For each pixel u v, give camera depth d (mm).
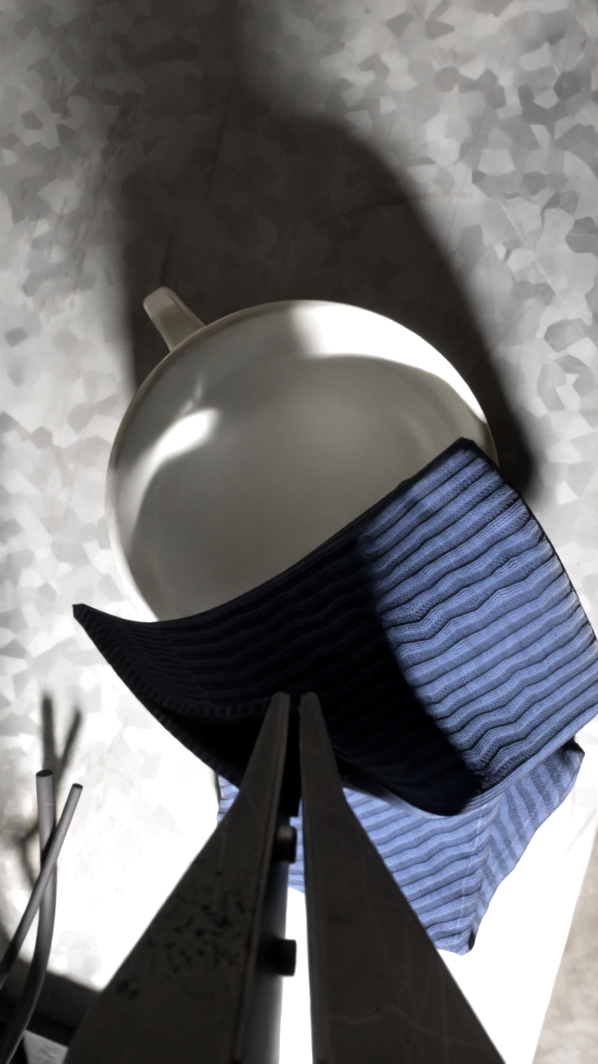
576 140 280
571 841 263
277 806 133
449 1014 101
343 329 241
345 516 271
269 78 295
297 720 159
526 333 277
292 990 270
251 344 250
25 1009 257
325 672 219
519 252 279
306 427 275
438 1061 96
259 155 293
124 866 279
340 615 223
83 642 287
